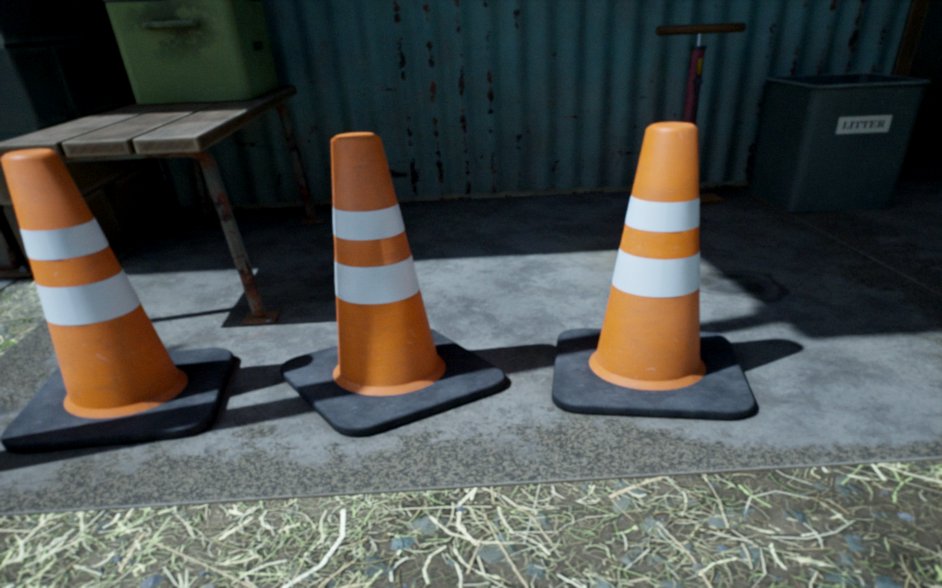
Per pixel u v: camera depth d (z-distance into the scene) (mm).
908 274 1412
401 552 735
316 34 1846
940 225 1710
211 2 1372
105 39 1813
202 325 1303
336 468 869
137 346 963
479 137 2033
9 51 1381
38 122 1461
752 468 839
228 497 824
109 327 928
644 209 885
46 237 858
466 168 2067
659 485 822
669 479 832
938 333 1157
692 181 864
